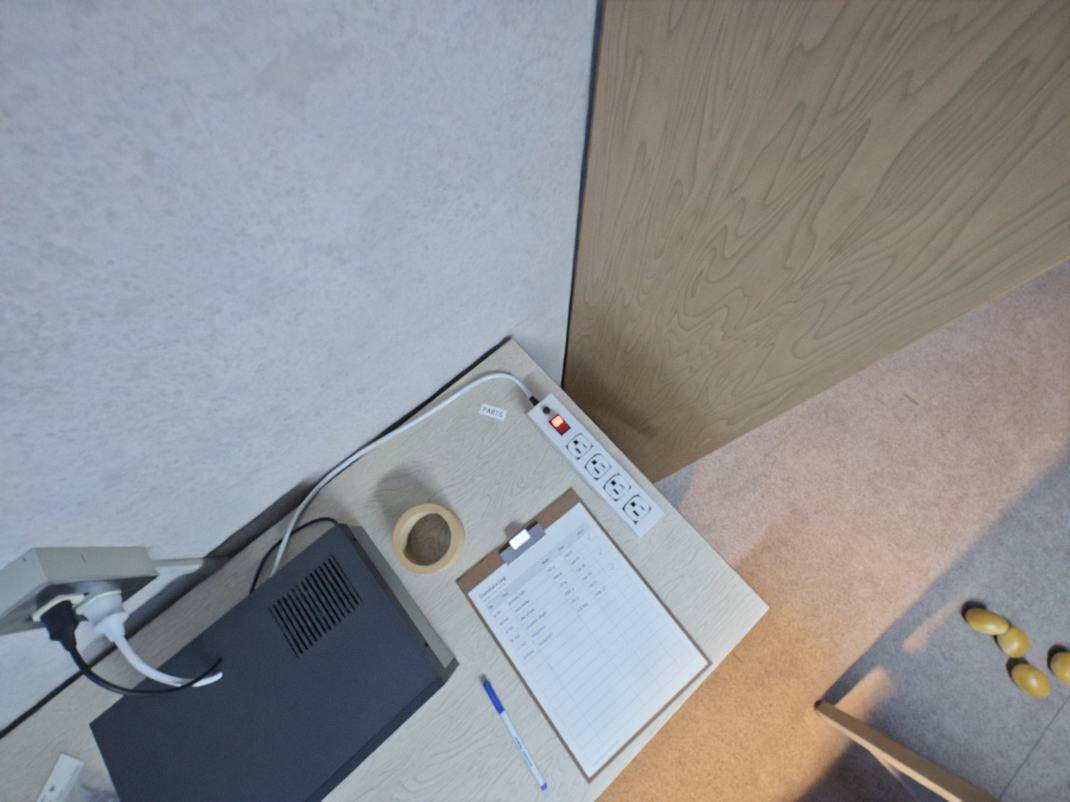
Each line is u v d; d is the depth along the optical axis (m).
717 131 0.357
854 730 1.015
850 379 1.475
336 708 0.495
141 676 0.594
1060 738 1.133
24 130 0.206
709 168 0.387
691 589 0.606
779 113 0.311
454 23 0.305
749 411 0.588
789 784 1.121
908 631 1.224
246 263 0.331
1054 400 1.427
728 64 0.316
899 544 1.300
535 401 0.684
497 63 0.351
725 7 0.294
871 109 0.267
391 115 0.323
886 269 0.323
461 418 0.700
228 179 0.281
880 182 0.289
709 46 0.318
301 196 0.322
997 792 1.101
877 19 0.239
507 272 0.601
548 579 0.613
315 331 0.434
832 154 0.301
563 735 0.552
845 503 1.343
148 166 0.248
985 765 1.120
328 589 0.571
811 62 0.276
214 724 0.494
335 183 0.332
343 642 0.517
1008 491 1.338
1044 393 1.436
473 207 0.457
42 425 0.317
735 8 0.289
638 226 0.517
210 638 0.523
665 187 0.443
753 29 0.289
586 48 0.402
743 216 0.392
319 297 0.405
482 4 0.308
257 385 0.435
